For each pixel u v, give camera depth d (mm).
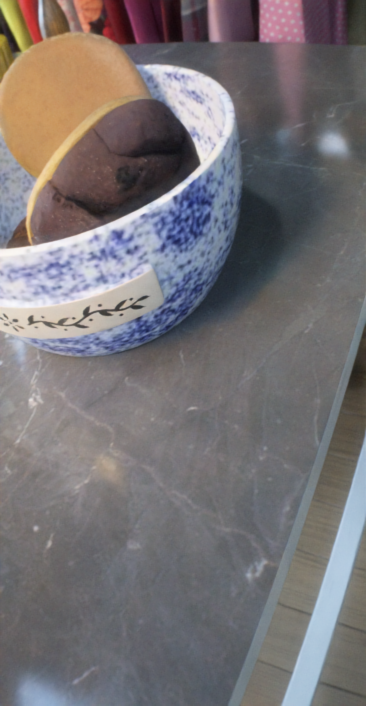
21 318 340
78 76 411
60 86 411
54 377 393
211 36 869
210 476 323
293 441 327
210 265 367
